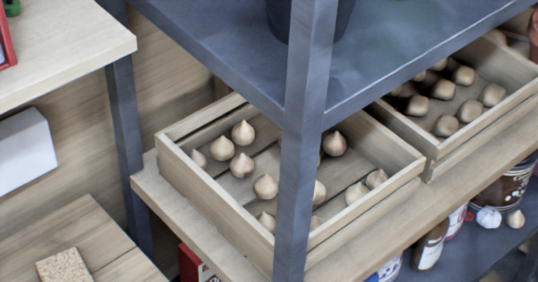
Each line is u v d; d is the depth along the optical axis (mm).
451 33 894
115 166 1329
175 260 1642
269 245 1063
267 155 1285
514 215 1696
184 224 1188
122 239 1188
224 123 1294
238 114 1306
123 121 1164
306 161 824
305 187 857
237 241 1141
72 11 862
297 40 716
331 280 1126
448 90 1376
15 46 816
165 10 904
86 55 810
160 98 1305
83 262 1121
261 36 877
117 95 1126
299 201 867
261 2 922
